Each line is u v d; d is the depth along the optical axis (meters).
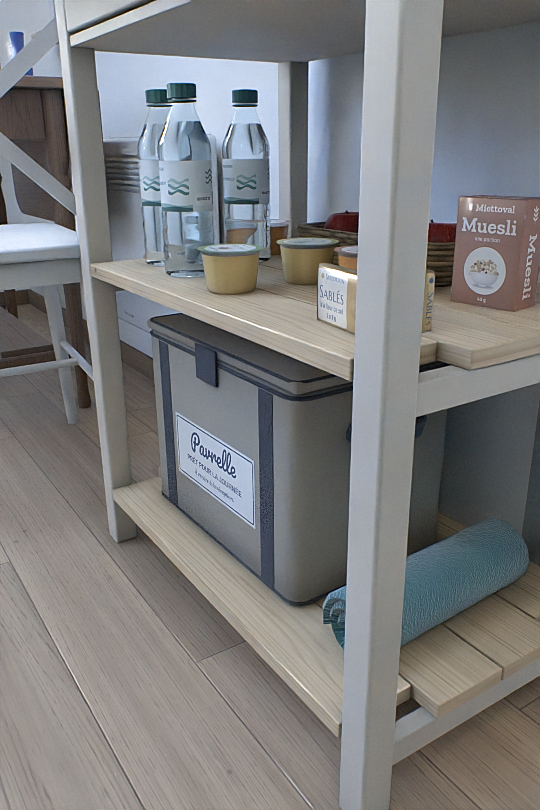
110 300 1.002
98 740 0.752
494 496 0.968
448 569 0.750
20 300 2.868
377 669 0.585
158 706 0.797
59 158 1.510
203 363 0.848
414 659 0.721
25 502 1.263
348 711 0.621
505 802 0.676
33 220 2.642
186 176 0.805
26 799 0.685
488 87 0.846
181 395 0.933
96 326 1.003
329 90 1.089
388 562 0.552
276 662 0.724
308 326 0.614
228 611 0.802
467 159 0.893
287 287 0.787
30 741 0.752
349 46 0.902
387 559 0.550
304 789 0.692
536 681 0.828
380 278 0.473
